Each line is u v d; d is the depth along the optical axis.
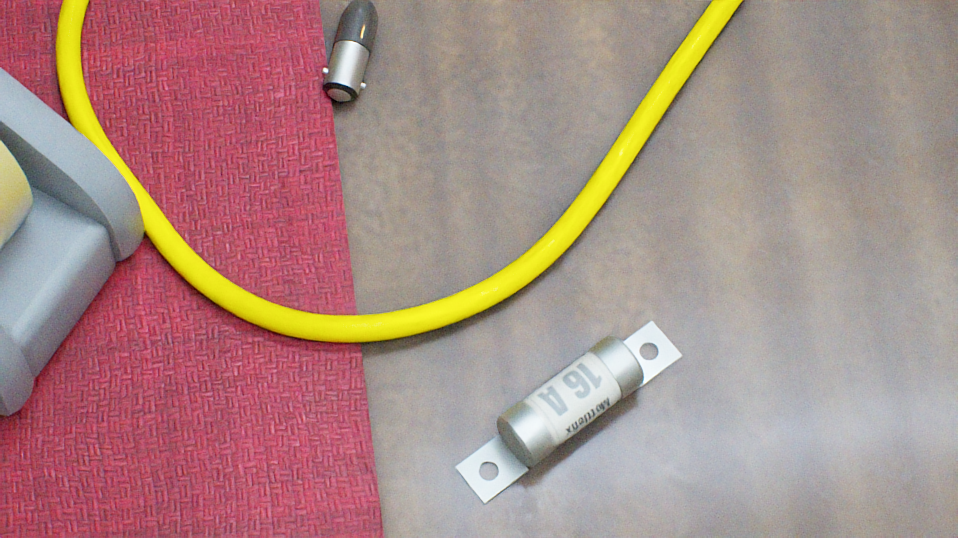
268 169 0.532
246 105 0.540
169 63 0.545
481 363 0.512
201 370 0.510
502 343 0.514
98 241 0.501
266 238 0.524
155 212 0.521
